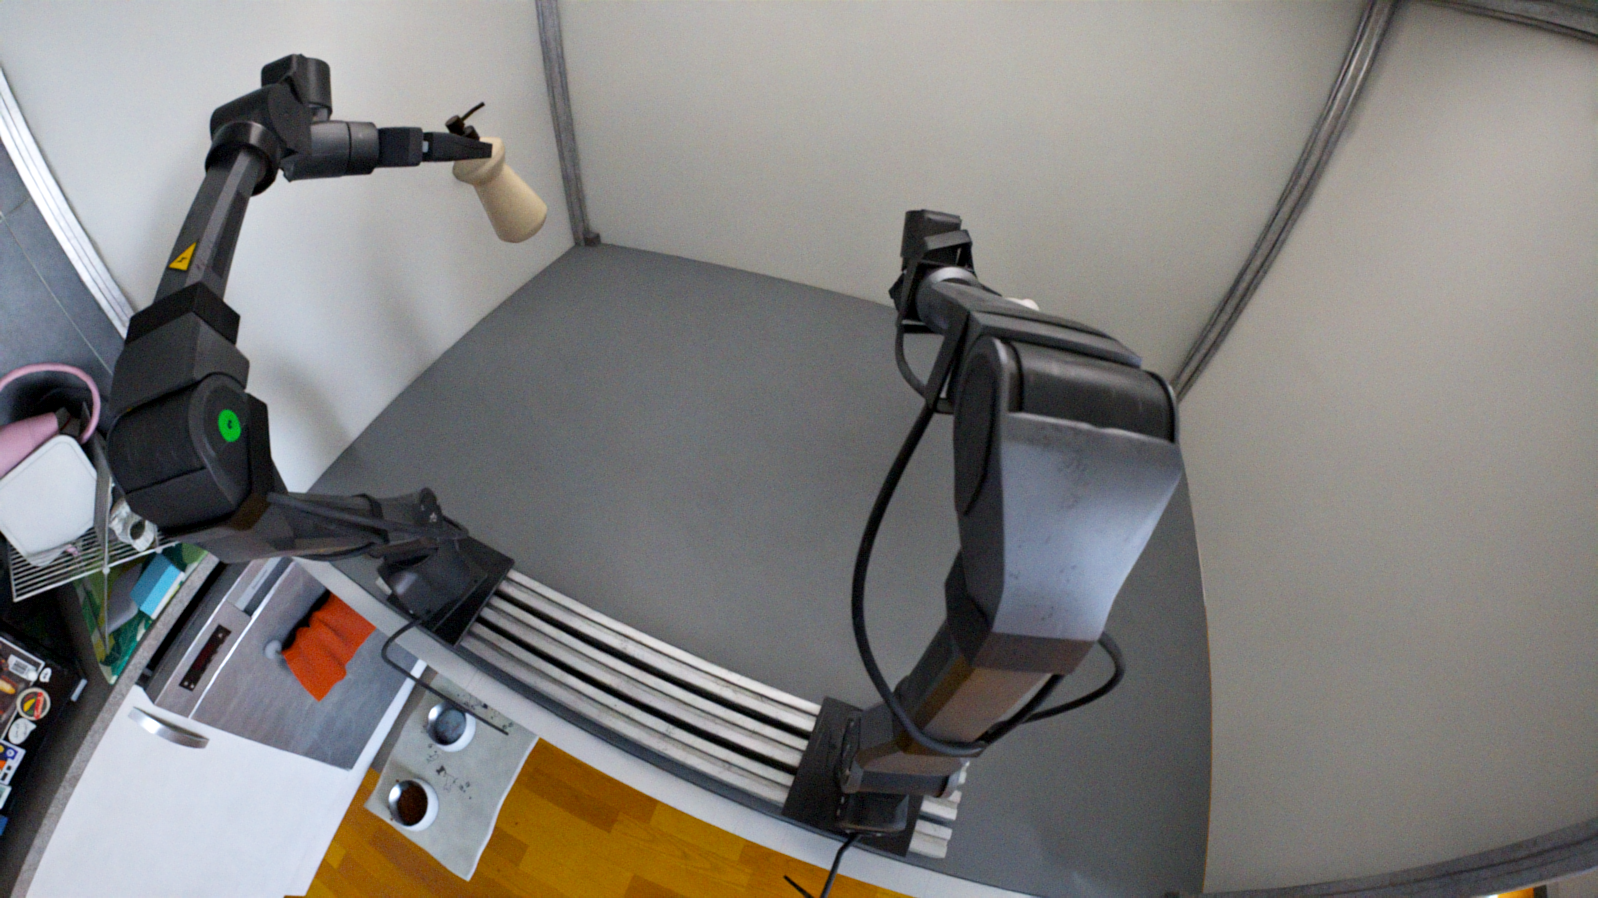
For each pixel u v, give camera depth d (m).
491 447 0.747
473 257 0.876
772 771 0.464
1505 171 0.149
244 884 0.682
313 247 0.566
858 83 0.707
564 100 0.882
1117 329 0.825
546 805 1.186
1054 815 0.450
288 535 0.264
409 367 0.824
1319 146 0.422
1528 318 0.151
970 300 0.283
